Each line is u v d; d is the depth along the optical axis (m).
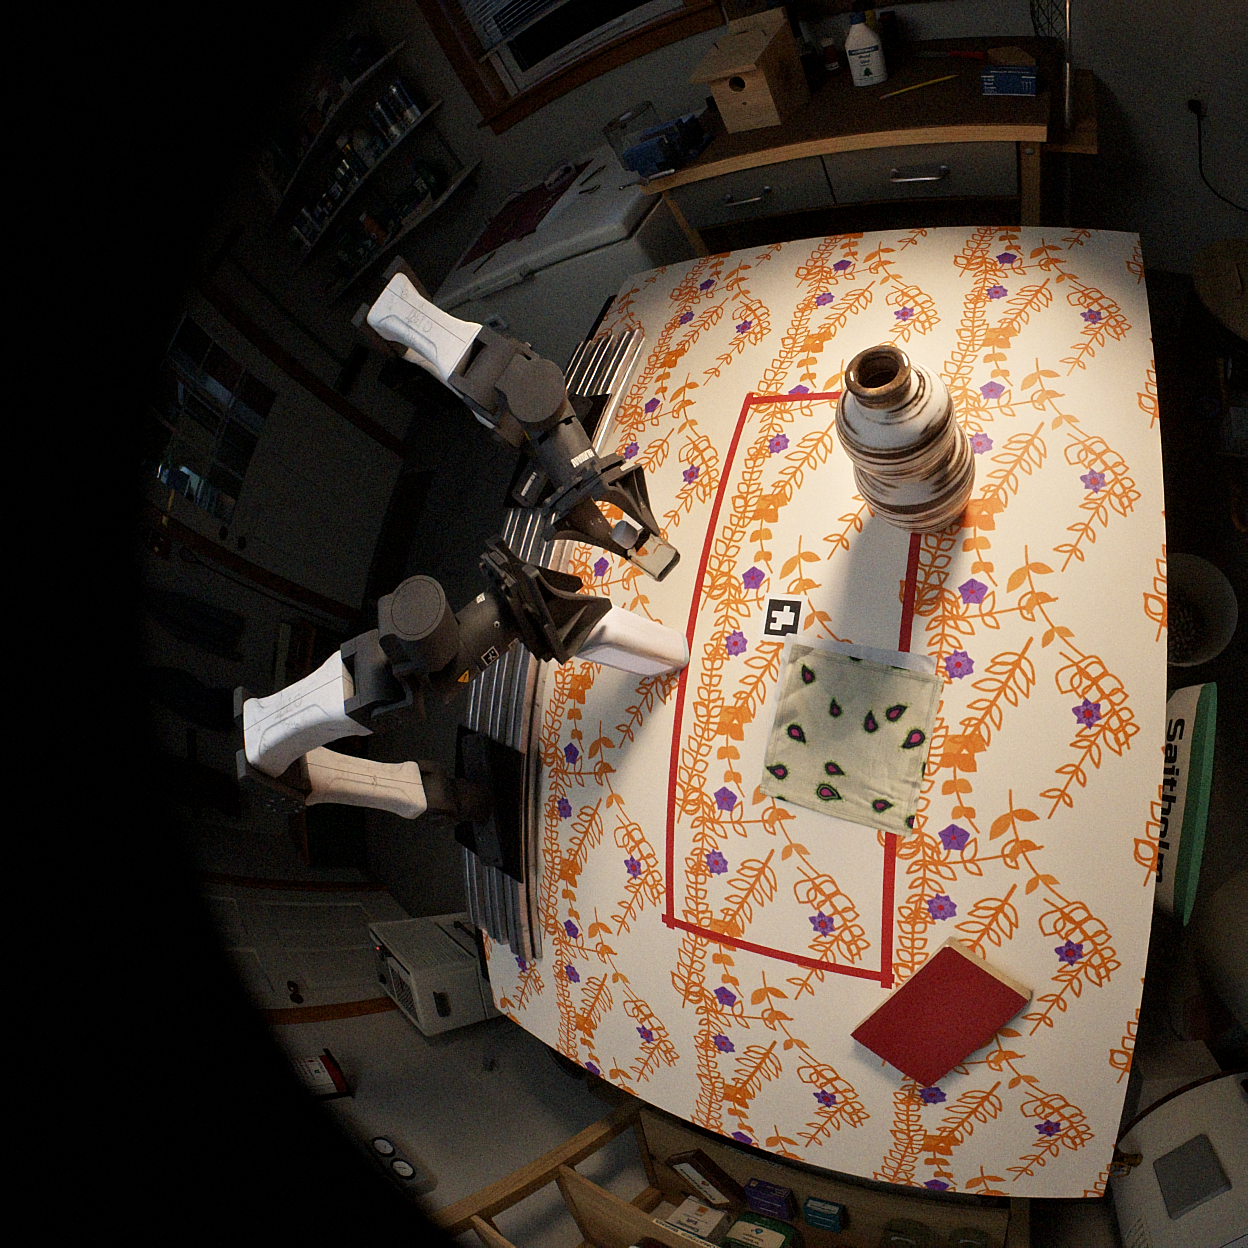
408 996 0.470
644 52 0.756
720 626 0.618
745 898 0.515
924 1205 0.518
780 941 0.499
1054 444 0.675
